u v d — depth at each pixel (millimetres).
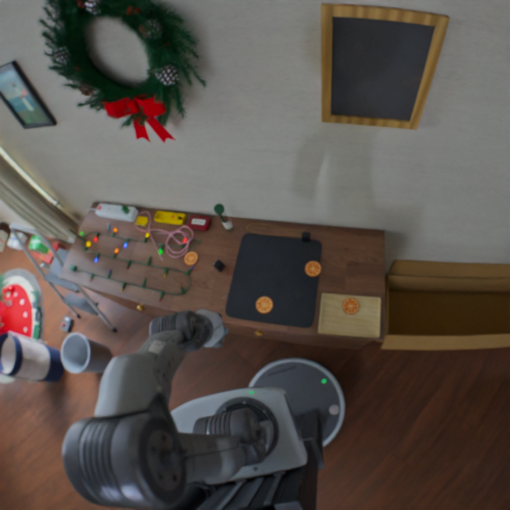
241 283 1031
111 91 591
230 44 550
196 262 1082
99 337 1587
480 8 414
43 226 1325
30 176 1130
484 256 1283
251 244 1121
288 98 663
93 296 1755
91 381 1406
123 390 191
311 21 495
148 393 206
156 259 1089
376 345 1595
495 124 635
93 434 142
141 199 1179
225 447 291
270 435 430
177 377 1483
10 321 1501
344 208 1048
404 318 1673
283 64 585
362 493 1096
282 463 430
